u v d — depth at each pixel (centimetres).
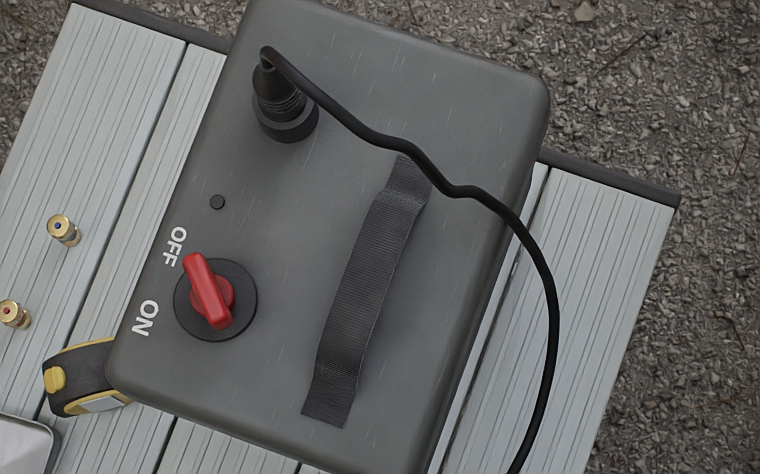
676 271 166.6
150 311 98.7
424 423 96.6
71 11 124.9
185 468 117.8
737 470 162.5
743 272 165.9
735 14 171.4
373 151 99.8
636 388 164.6
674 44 171.2
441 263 98.2
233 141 100.4
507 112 99.7
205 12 174.9
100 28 124.5
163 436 118.3
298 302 98.3
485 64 100.5
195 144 100.8
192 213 99.7
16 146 123.1
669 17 171.7
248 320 97.8
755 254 166.5
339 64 100.9
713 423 163.5
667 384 164.5
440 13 173.3
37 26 175.7
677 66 170.7
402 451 96.2
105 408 116.6
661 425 163.8
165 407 98.2
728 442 163.1
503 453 116.6
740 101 169.6
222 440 118.0
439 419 99.1
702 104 169.8
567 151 169.6
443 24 173.1
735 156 168.5
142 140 122.6
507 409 117.2
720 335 165.2
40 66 174.9
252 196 99.7
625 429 163.9
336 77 100.8
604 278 118.6
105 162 122.5
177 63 123.7
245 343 98.0
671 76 170.5
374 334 97.6
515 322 118.2
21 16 175.8
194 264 94.8
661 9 172.0
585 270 118.8
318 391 97.0
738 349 164.8
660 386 164.5
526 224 119.7
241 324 97.8
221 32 174.4
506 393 117.3
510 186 99.0
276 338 97.9
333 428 96.7
